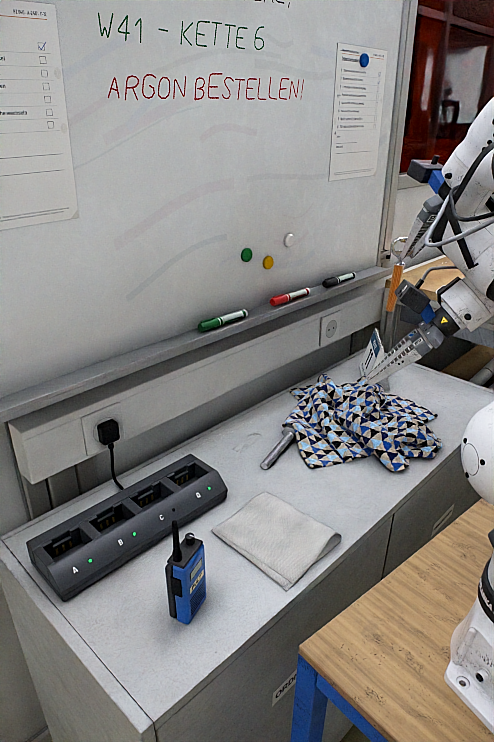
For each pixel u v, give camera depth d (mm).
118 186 879
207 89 942
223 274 1123
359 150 1323
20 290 816
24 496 1007
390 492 1015
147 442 1207
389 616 728
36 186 780
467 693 617
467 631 626
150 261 977
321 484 1036
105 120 824
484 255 832
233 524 925
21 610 875
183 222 1002
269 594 800
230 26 932
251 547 877
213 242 1073
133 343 1010
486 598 603
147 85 856
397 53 1310
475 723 593
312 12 1061
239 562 857
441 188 1023
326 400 1283
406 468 1083
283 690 891
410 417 1242
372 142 1352
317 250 1333
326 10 1087
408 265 1844
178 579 707
